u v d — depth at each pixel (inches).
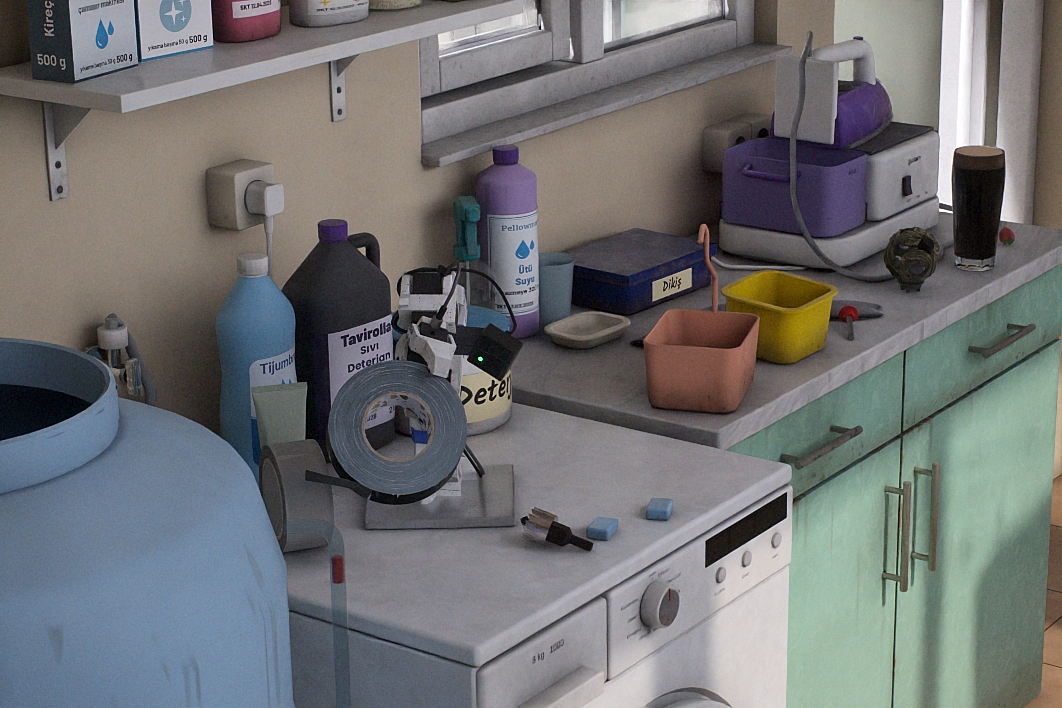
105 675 71.84
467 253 118.52
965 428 133.90
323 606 91.74
